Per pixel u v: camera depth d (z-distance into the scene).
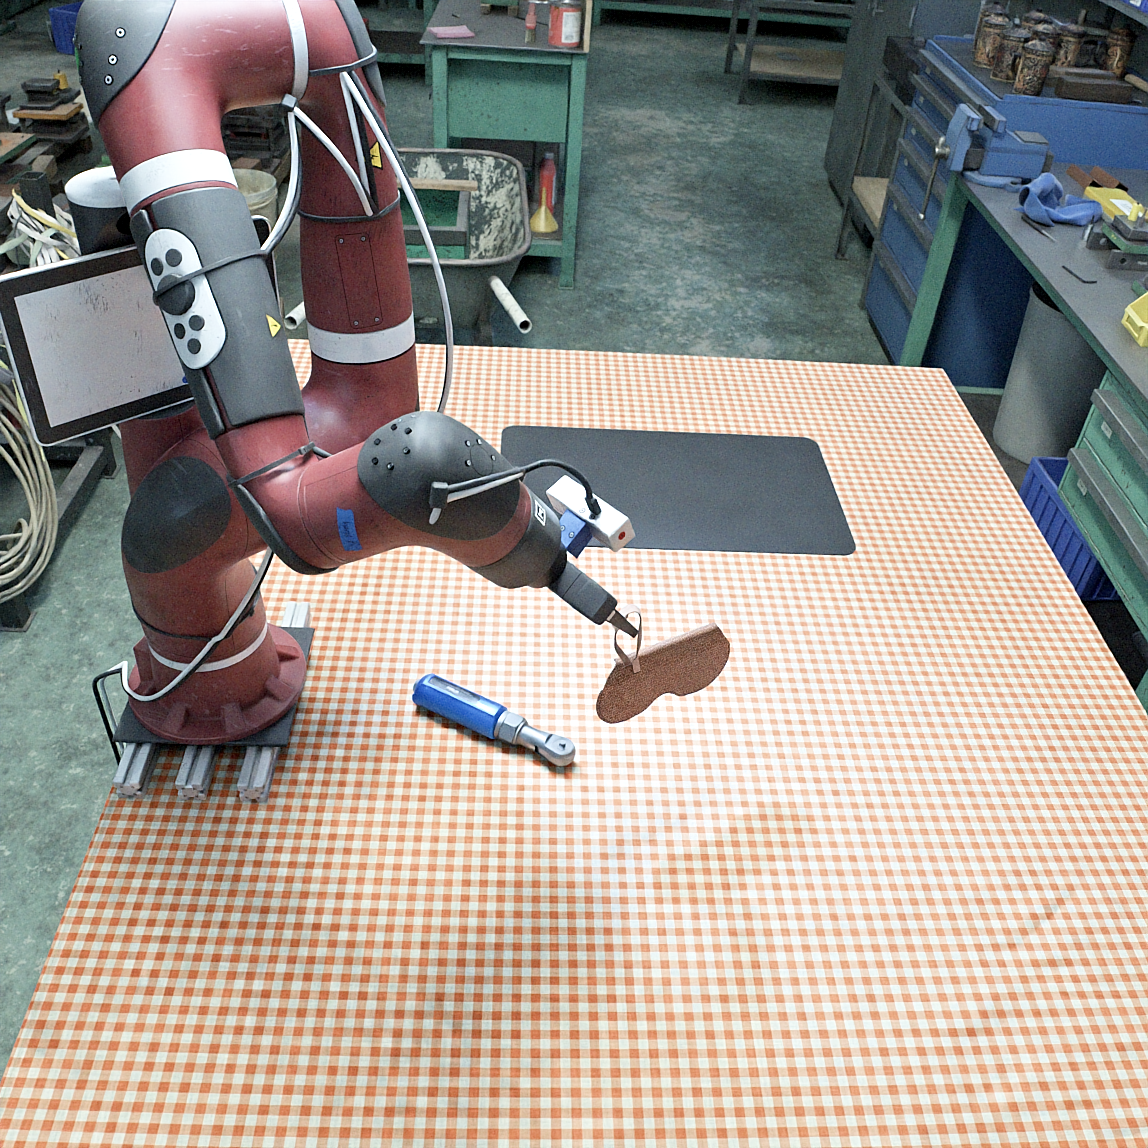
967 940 1.104
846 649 1.446
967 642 1.473
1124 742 1.341
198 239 0.793
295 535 0.813
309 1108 0.929
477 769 1.244
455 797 1.210
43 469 2.308
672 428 1.863
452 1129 0.924
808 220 4.746
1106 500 1.948
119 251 0.897
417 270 2.786
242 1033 0.978
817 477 1.768
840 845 1.191
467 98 3.676
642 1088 0.963
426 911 1.093
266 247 0.887
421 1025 0.997
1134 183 2.762
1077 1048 1.015
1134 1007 1.052
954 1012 1.039
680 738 1.301
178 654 1.156
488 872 1.135
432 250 0.934
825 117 6.075
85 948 1.032
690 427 1.870
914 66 3.577
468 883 1.122
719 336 3.782
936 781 1.272
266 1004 1.002
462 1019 1.004
